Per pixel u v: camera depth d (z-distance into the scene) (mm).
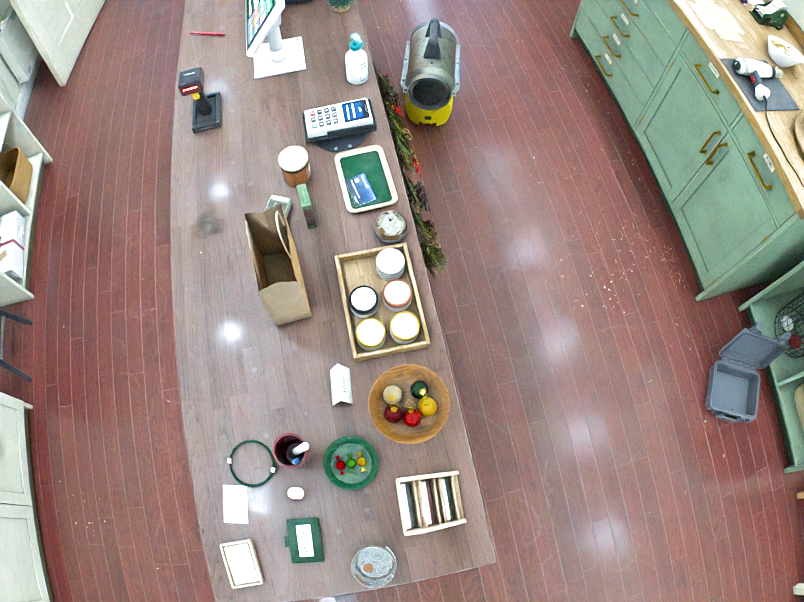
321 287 1251
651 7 2015
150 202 2382
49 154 2504
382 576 1011
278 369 1175
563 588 1791
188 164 1377
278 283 1023
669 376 2123
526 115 2620
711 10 1798
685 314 2233
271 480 1081
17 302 2163
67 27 2601
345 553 1028
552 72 2754
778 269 2133
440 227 2358
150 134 2540
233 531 1034
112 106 2625
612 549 1848
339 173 1351
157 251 2285
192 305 1225
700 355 2161
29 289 2194
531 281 2273
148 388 2049
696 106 1948
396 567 1019
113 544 1786
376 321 1175
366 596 1777
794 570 1748
